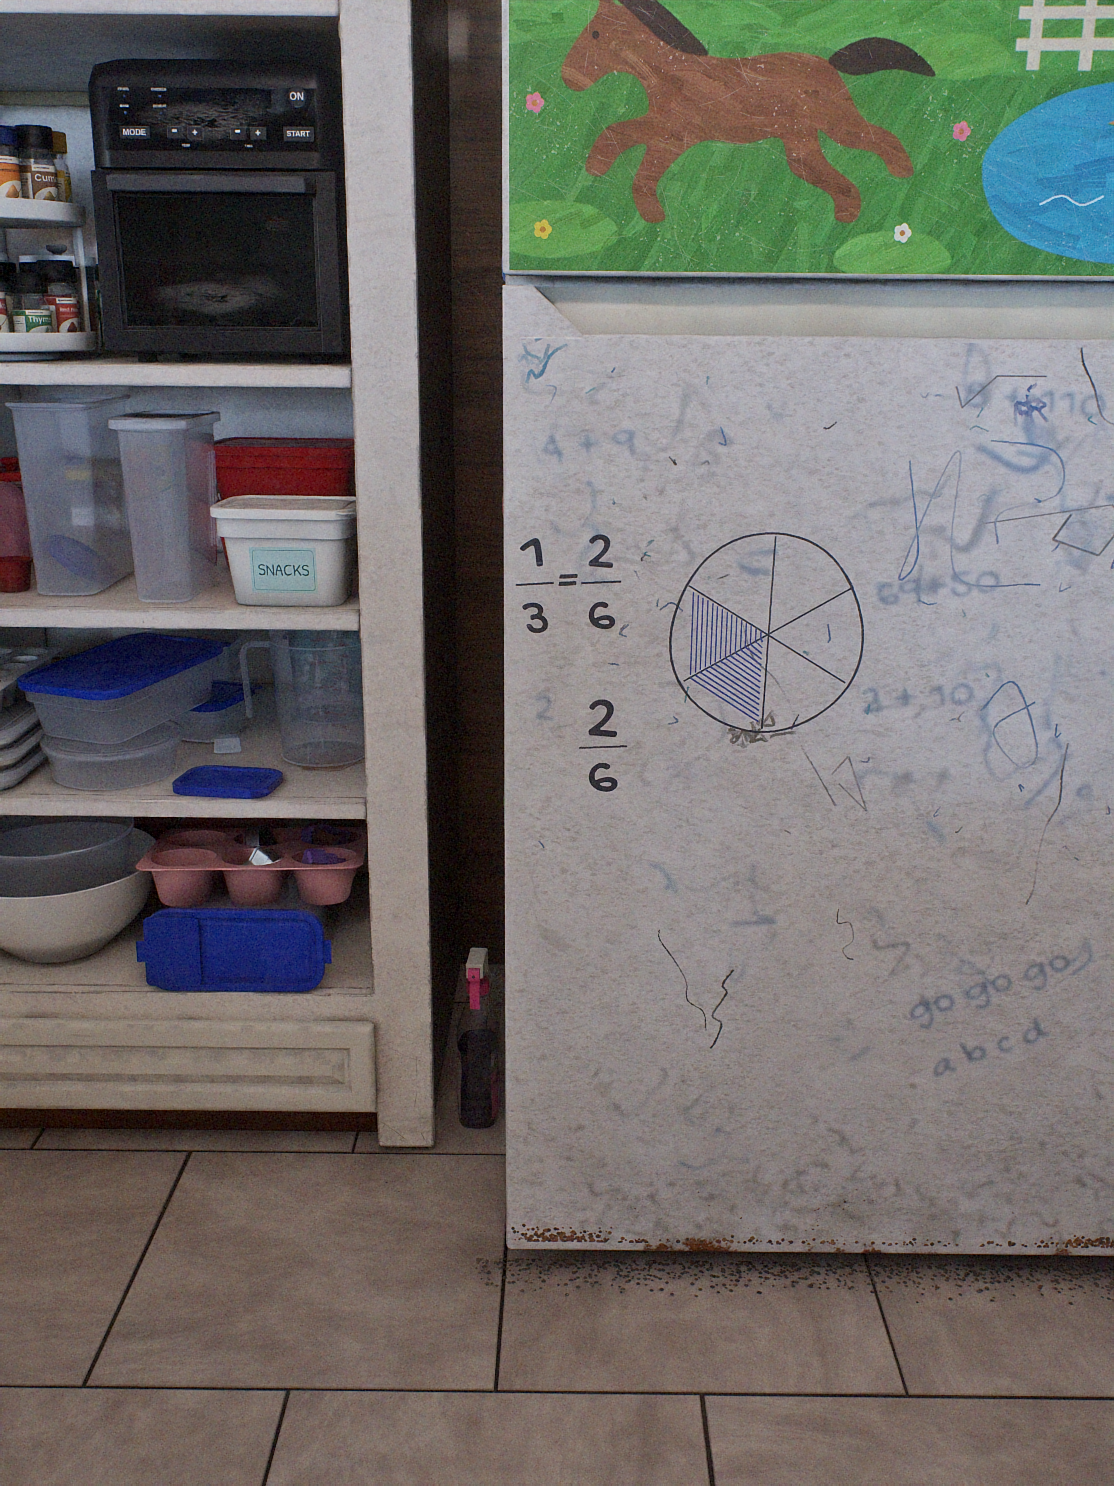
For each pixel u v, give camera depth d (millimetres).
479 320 2257
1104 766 1540
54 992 1926
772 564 1477
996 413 1430
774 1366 1606
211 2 1567
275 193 1687
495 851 2524
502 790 2490
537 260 1389
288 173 1676
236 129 1662
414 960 1909
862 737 1532
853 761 1540
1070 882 1580
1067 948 1604
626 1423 1521
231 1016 1935
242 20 1611
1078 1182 1694
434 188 1956
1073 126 1351
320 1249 1799
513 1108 1669
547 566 1478
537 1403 1547
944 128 1352
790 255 1386
